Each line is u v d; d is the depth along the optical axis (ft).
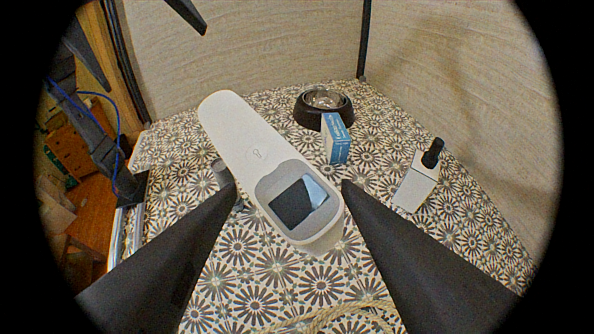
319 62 2.831
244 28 2.083
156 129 2.232
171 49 1.851
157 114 2.349
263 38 2.280
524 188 0.878
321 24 2.377
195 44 1.964
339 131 1.639
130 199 1.283
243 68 2.486
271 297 0.949
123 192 1.274
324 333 0.767
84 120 0.792
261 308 0.890
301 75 2.894
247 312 0.862
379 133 2.079
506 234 0.980
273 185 0.337
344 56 2.883
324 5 2.162
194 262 0.168
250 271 1.071
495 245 0.946
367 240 0.225
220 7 1.751
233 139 0.390
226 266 1.082
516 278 0.649
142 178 1.485
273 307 0.899
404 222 0.187
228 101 0.453
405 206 1.345
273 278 1.044
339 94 2.299
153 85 2.042
